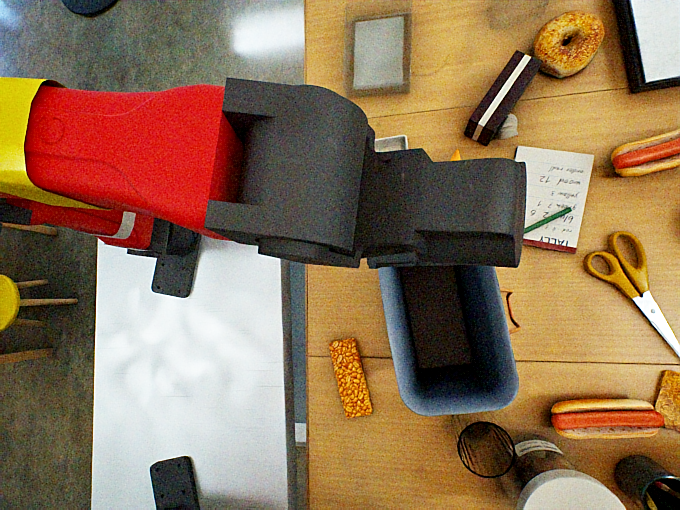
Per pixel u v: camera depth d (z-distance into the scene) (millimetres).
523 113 555
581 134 534
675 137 486
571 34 532
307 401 583
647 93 521
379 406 559
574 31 527
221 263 599
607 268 510
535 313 524
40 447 1744
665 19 495
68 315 1784
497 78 517
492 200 162
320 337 589
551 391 510
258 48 1698
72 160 153
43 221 293
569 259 522
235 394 572
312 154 151
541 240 526
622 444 486
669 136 484
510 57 567
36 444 1751
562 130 540
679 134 482
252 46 1706
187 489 563
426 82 592
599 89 535
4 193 186
